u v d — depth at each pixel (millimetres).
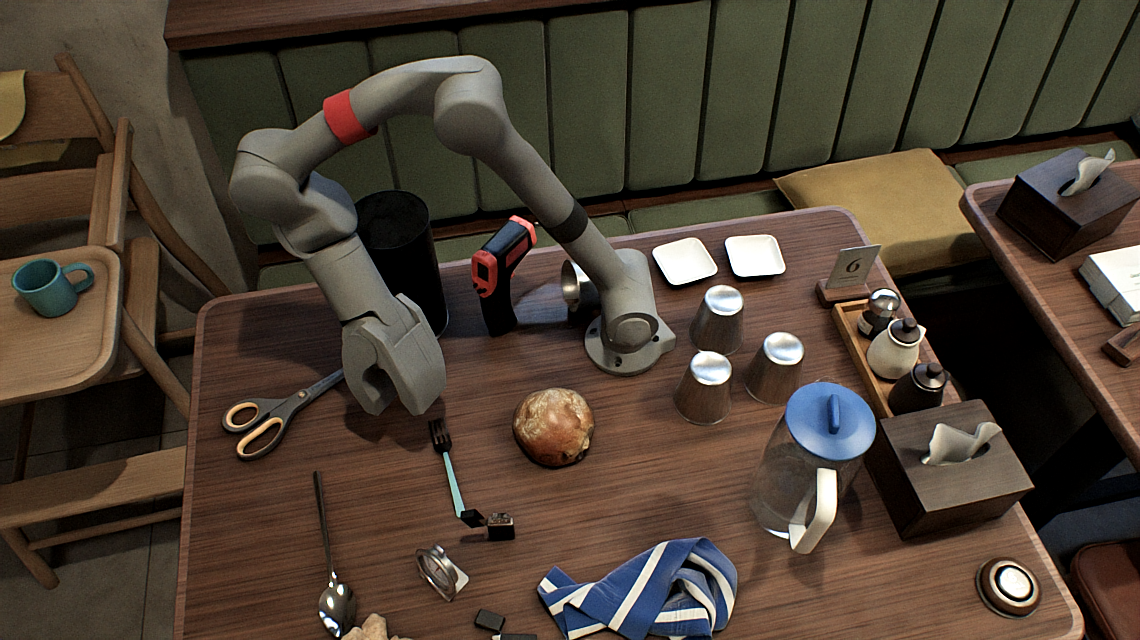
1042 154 1773
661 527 958
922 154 1643
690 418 1039
